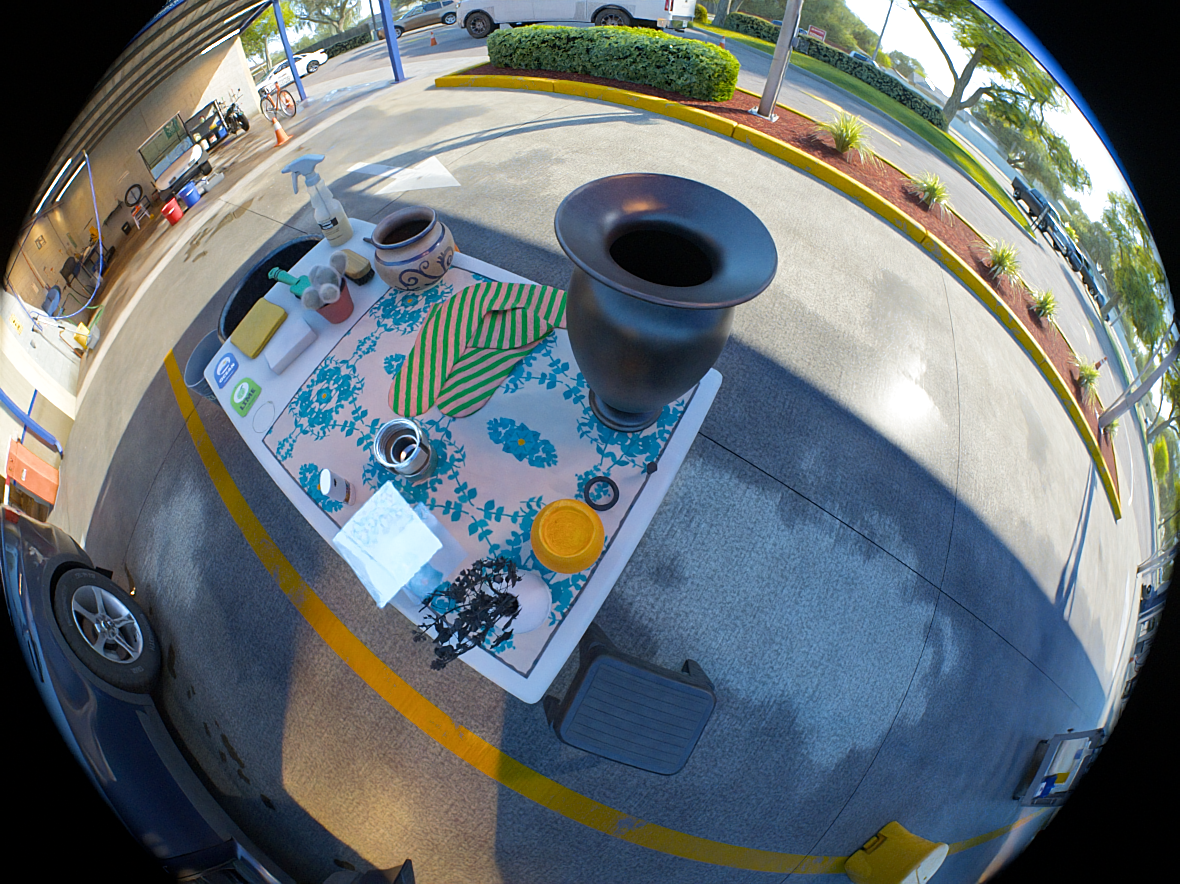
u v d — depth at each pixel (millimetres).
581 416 528
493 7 4520
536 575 421
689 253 358
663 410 535
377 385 544
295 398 534
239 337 576
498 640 291
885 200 2064
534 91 2832
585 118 2442
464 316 590
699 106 2553
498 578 242
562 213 267
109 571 715
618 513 476
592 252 260
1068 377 1602
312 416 521
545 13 4544
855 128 2180
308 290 505
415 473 460
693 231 303
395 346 574
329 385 544
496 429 518
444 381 540
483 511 473
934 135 4903
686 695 706
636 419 507
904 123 4568
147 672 578
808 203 2043
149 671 596
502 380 547
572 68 2910
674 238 344
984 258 2118
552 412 530
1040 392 1556
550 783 838
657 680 724
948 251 1900
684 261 374
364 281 633
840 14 17359
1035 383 1588
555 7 4337
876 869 374
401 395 534
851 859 528
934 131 5237
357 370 556
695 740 660
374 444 423
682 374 326
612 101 2661
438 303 608
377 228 523
